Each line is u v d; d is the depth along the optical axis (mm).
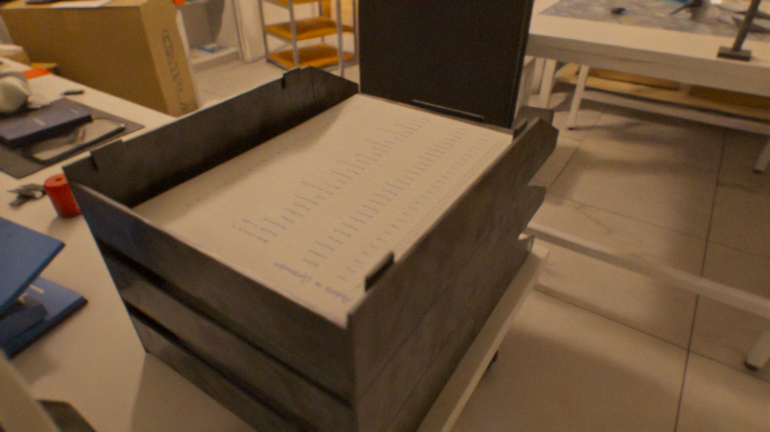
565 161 2242
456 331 388
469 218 319
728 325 1413
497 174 341
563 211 1903
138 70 1787
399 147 464
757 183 2073
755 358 1260
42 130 809
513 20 1055
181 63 2053
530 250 561
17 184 700
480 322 455
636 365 1297
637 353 1330
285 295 244
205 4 3482
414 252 255
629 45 1071
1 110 884
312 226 360
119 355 446
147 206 379
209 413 397
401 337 281
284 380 296
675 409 1189
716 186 2057
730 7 1179
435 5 1100
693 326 1411
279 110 491
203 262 277
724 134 2475
